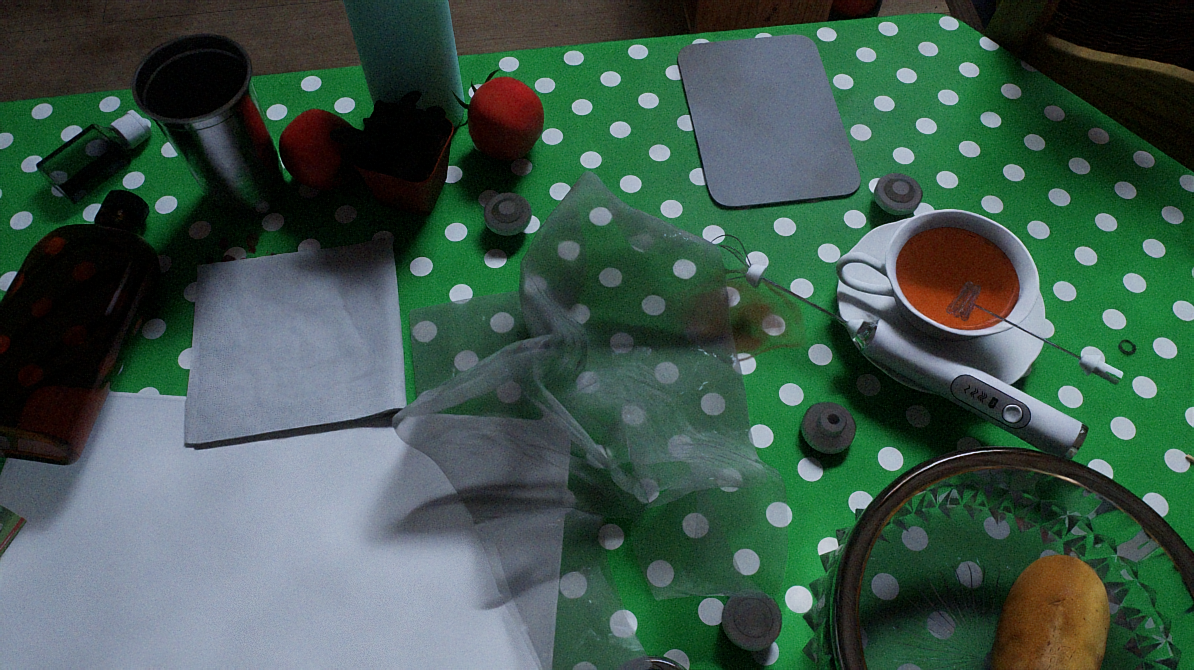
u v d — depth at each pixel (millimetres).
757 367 672
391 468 631
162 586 593
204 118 615
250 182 692
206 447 638
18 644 575
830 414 631
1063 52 822
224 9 1882
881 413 656
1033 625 523
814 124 774
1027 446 645
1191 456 639
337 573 598
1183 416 656
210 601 589
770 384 666
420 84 702
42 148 763
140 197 709
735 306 696
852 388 665
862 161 760
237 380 658
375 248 705
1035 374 671
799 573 603
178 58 657
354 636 580
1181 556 525
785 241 723
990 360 663
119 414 649
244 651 575
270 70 1805
